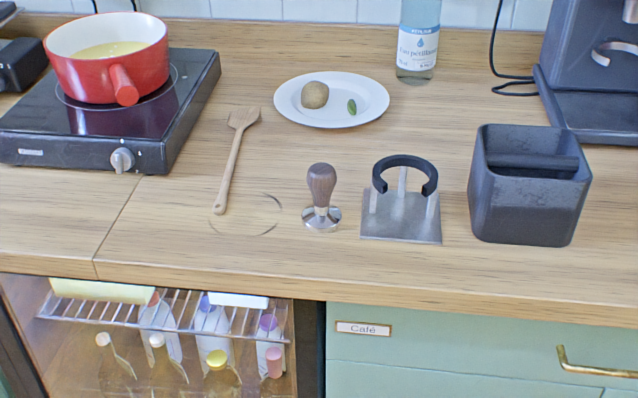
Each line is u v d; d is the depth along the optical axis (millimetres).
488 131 826
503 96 1107
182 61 1094
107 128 913
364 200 859
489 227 771
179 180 913
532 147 833
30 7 1264
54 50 1000
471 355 837
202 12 1219
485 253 775
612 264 755
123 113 948
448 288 727
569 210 737
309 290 757
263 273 753
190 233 815
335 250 784
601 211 839
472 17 1151
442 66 1204
